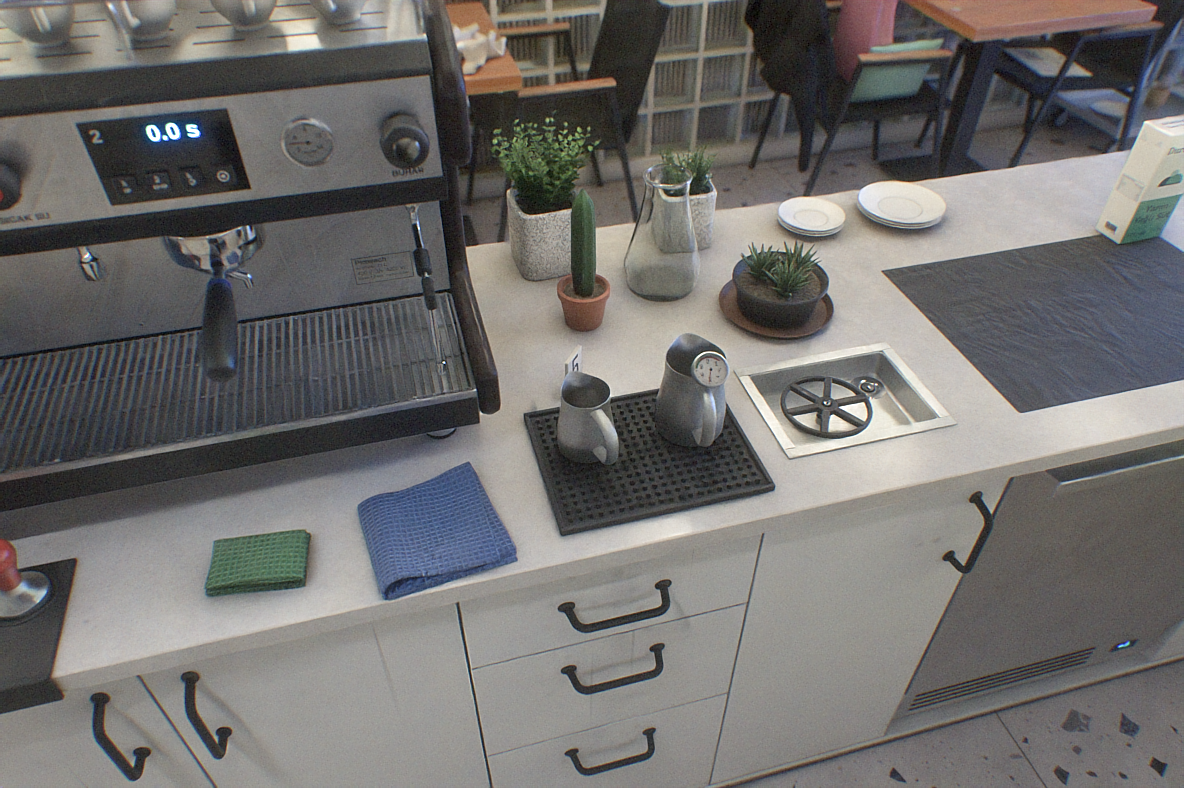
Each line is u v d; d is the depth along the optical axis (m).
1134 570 1.422
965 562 1.248
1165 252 1.414
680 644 1.185
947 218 1.504
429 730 1.156
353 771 1.174
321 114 0.771
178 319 1.047
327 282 1.068
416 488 1.011
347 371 0.995
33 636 0.871
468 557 0.932
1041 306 1.302
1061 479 1.111
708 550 1.050
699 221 1.390
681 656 1.208
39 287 0.975
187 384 1.022
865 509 1.038
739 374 1.182
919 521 1.138
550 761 1.316
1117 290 1.333
